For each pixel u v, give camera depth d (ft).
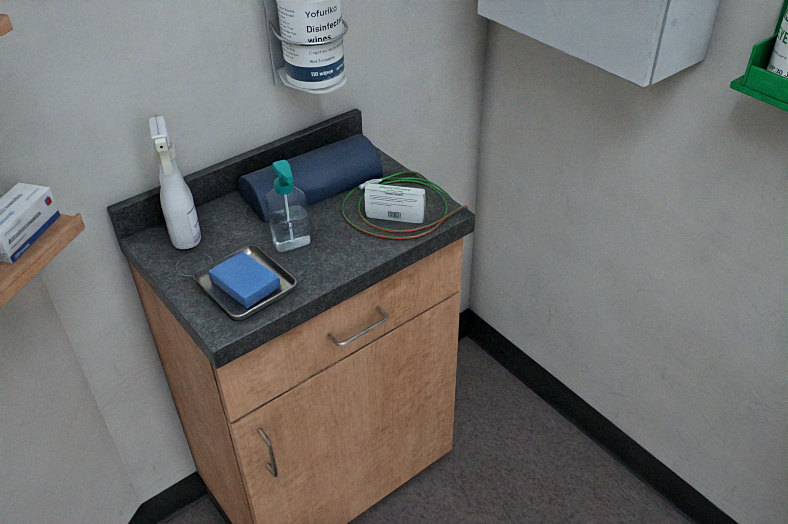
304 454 4.632
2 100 3.518
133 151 4.080
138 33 3.762
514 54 5.215
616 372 5.785
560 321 6.079
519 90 5.327
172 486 5.725
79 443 4.747
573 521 5.798
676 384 5.311
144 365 4.926
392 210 4.271
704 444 5.341
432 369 5.082
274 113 4.542
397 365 4.779
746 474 5.135
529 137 5.450
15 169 3.724
